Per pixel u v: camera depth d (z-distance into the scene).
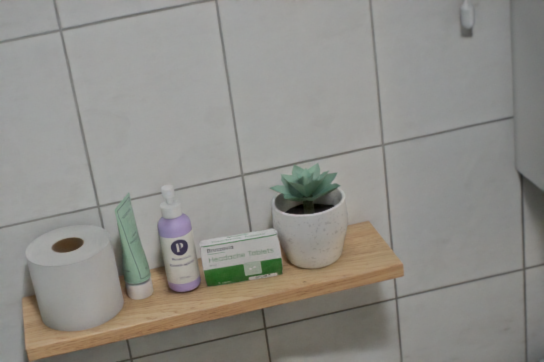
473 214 1.565
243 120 1.447
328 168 1.496
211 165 1.465
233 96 1.431
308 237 1.401
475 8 1.437
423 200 1.542
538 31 1.375
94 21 1.359
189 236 1.407
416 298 1.608
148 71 1.397
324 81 1.443
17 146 1.409
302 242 1.407
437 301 1.616
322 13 1.404
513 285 1.627
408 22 1.429
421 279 1.595
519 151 1.516
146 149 1.440
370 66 1.445
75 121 1.408
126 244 1.399
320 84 1.444
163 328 1.393
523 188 1.562
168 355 1.576
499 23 1.451
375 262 1.428
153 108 1.419
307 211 1.432
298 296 1.407
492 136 1.519
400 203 1.538
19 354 1.534
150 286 1.440
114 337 1.386
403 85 1.465
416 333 1.633
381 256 1.440
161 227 1.400
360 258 1.444
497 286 1.623
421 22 1.432
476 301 1.628
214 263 1.424
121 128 1.423
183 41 1.389
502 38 1.461
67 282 1.361
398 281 1.590
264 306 1.405
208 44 1.396
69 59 1.374
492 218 1.573
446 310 1.625
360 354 1.632
